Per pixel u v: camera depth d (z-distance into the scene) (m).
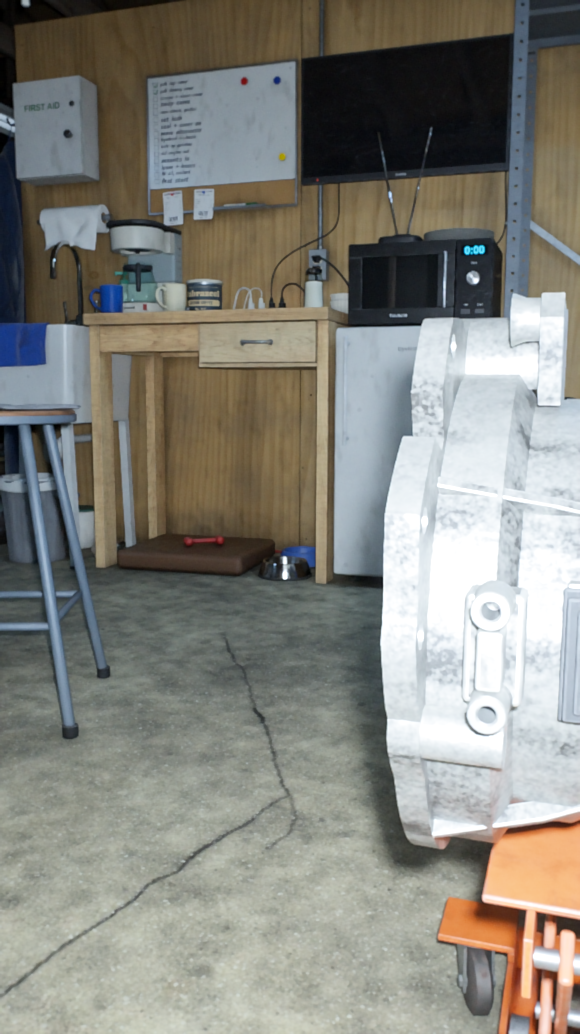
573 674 0.425
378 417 2.794
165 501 3.646
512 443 0.468
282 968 0.987
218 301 3.253
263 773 1.489
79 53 3.506
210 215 3.409
